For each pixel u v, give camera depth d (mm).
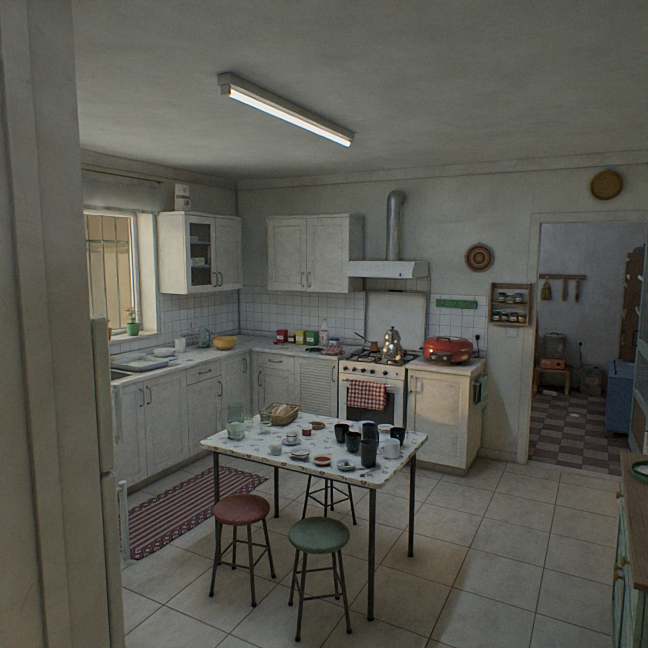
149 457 3879
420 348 4366
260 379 4914
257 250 5450
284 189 5205
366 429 2759
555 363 6652
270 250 4974
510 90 2363
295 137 3349
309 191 5074
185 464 4336
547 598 2699
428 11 1595
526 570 2937
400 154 3910
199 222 4534
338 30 1734
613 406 5001
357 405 4352
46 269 467
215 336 5309
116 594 1551
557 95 2435
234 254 5000
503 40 1809
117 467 3621
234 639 2403
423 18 1643
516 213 4201
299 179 5059
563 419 5617
